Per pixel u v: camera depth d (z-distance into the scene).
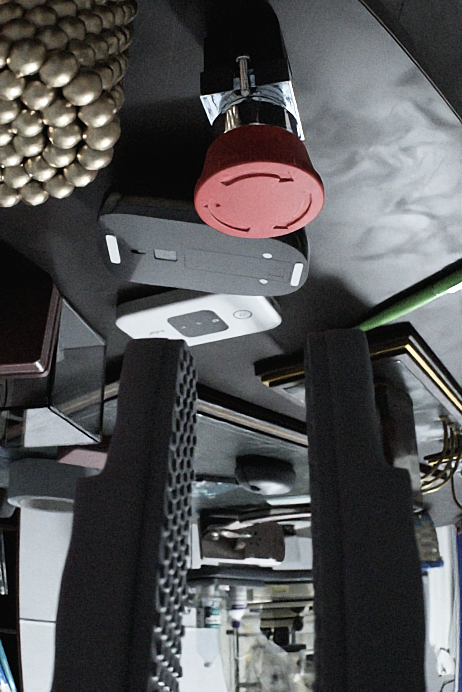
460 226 0.338
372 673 0.075
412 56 0.229
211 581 1.890
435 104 0.253
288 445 0.663
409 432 0.506
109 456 0.106
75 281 0.384
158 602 0.089
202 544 1.005
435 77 0.248
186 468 0.122
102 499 0.099
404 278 0.390
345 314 0.432
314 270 0.380
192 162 0.290
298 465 0.744
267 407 0.600
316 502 0.098
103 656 0.080
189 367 0.128
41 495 0.680
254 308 0.396
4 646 2.138
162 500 0.099
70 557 0.092
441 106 0.254
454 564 2.969
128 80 0.241
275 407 0.600
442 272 0.383
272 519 0.971
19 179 0.163
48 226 0.331
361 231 0.343
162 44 0.224
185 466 0.117
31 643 2.426
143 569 0.091
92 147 0.154
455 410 0.577
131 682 0.078
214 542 1.016
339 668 0.077
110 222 0.283
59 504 0.772
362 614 0.081
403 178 0.301
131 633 0.083
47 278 0.379
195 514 1.036
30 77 0.135
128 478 0.101
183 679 2.982
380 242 0.353
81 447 0.603
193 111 0.259
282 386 0.503
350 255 0.365
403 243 0.354
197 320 0.409
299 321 0.440
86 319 0.430
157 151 0.282
